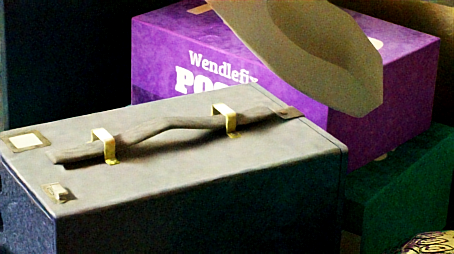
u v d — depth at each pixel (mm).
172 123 557
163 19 715
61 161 532
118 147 545
